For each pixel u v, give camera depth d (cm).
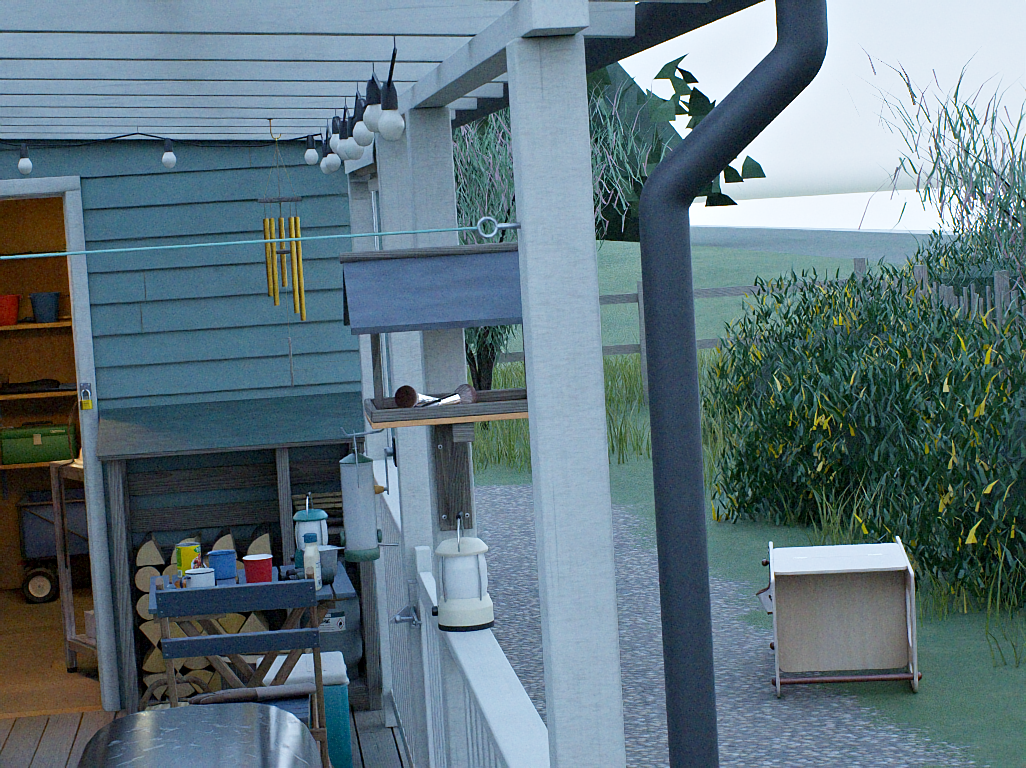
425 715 602.5
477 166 1884.4
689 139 278.3
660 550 284.7
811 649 835.1
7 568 1155.9
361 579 823.8
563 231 285.6
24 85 516.9
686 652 283.8
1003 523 954.9
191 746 338.7
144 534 852.8
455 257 457.3
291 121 712.4
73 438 1115.4
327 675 730.1
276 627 858.3
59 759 782.2
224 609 605.0
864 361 1266.7
